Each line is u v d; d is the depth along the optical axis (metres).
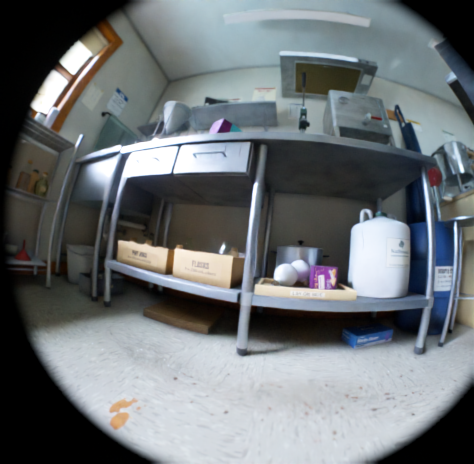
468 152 0.872
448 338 0.503
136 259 0.699
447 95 1.148
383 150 0.584
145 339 0.507
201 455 0.142
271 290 0.589
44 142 0.540
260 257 1.172
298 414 0.275
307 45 1.199
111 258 0.704
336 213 1.166
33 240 0.582
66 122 0.690
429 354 0.432
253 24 1.021
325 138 0.617
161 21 0.869
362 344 0.615
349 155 0.670
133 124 1.369
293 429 0.228
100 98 0.904
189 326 0.689
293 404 0.312
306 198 1.207
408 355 0.471
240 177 0.675
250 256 0.612
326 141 0.615
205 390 0.334
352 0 0.643
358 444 0.162
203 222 1.261
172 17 0.856
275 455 0.160
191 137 0.689
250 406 0.299
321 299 0.567
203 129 1.420
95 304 0.623
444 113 1.204
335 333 0.795
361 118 0.860
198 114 1.227
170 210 1.222
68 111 0.666
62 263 0.801
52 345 0.235
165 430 0.176
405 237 0.588
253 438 0.201
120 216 1.379
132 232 1.328
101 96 0.905
